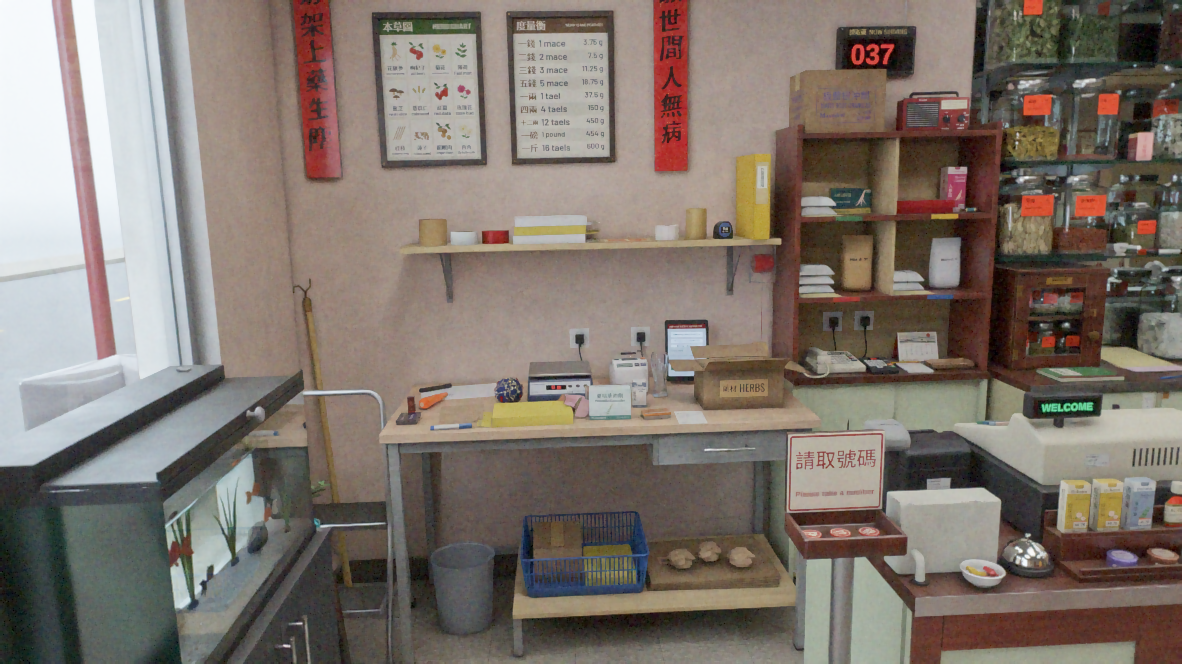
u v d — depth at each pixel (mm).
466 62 3098
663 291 3300
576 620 3100
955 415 3172
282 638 1827
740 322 3340
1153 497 1418
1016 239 3078
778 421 2688
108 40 2325
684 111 3156
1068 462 1510
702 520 3481
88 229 4860
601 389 2725
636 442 2710
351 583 3304
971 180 3165
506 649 2914
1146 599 1348
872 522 1419
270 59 3027
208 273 2453
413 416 2774
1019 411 2953
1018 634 1349
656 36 3102
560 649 2907
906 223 3297
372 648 2937
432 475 3379
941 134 2964
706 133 3200
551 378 3031
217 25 2549
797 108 3057
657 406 2896
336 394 2813
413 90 3105
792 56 3168
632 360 3084
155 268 2442
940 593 1336
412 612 3184
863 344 3375
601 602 2895
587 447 3396
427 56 3086
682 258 3281
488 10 3076
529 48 3102
